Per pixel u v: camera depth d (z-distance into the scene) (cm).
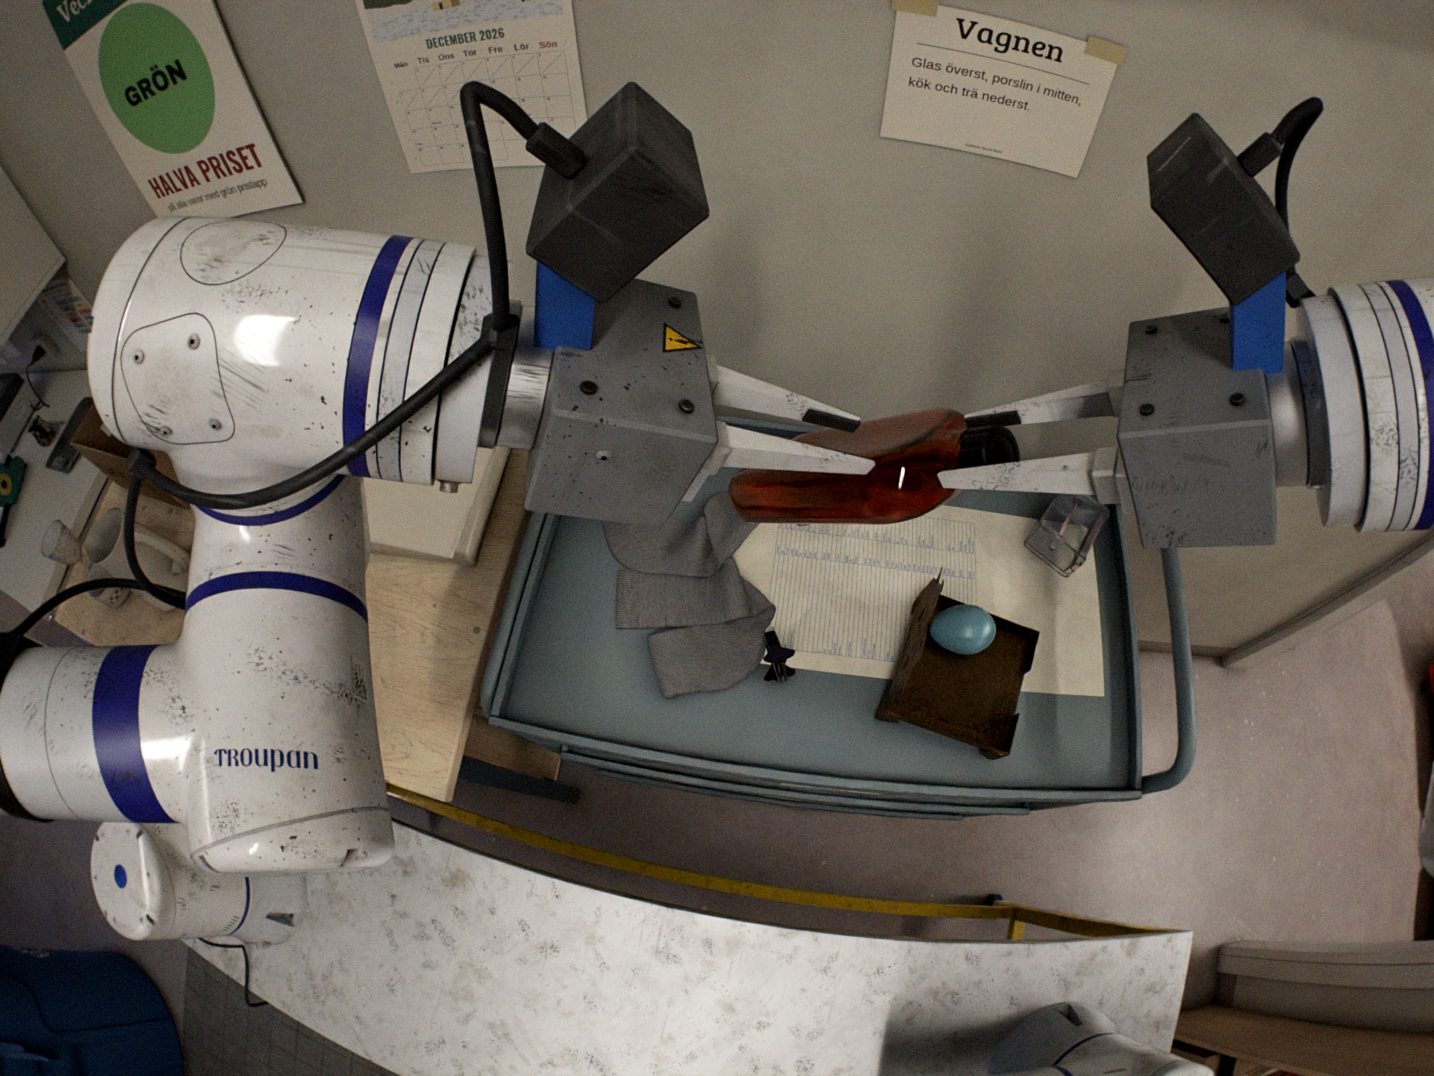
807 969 63.4
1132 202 49.7
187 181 58.1
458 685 75.8
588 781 149.5
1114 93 40.0
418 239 20.2
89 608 79.4
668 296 26.4
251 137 53.2
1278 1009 80.4
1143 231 52.2
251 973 57.9
